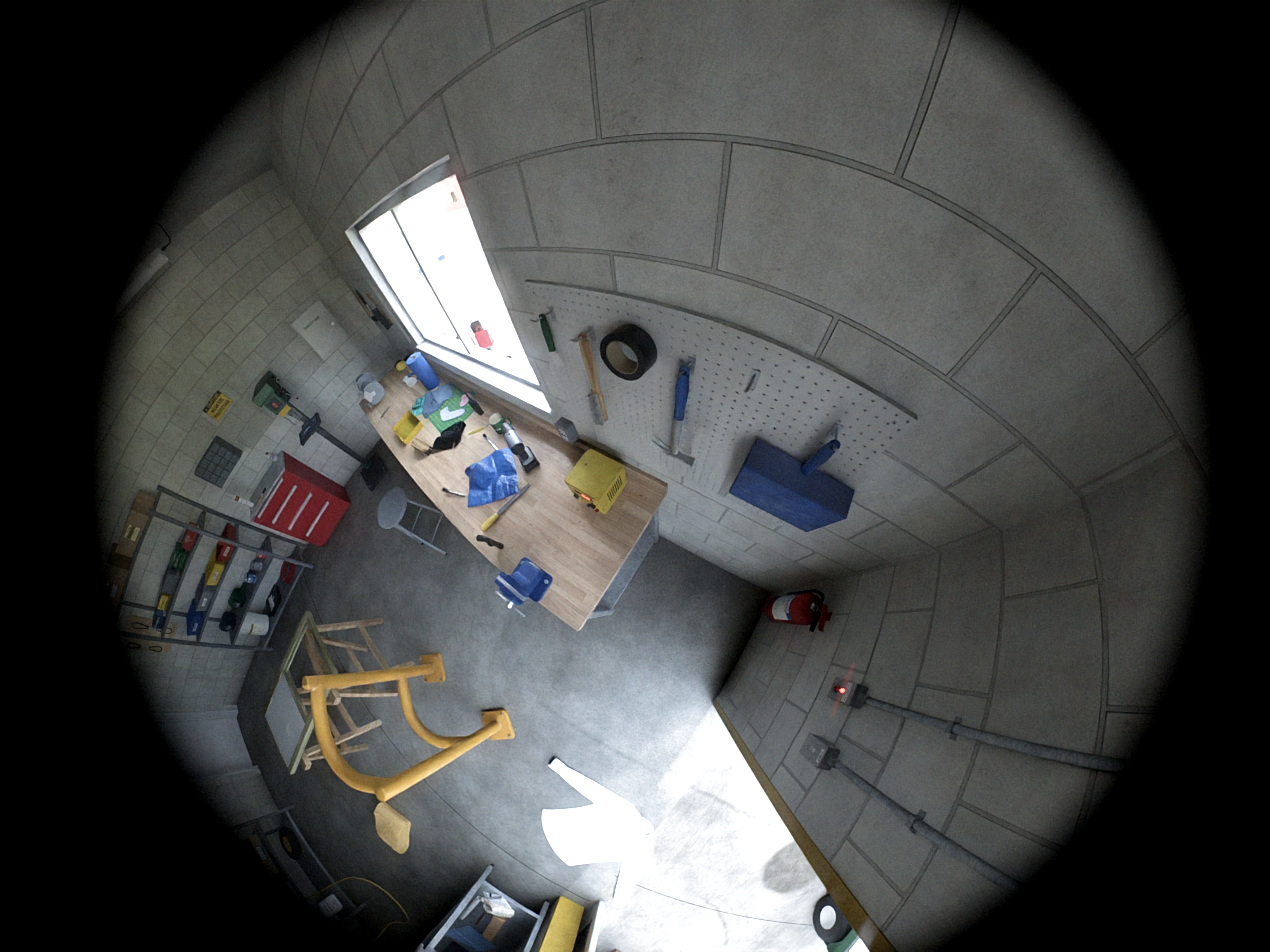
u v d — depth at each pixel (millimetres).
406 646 1490
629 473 1228
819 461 487
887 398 354
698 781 1130
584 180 299
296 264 872
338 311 1454
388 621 1568
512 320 742
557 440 1329
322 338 1369
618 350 581
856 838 189
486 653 1550
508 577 899
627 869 732
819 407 449
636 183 281
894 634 537
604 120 202
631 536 1103
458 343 1428
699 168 232
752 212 258
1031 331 134
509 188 343
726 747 1252
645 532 1816
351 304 1542
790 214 236
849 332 322
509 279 585
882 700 428
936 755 207
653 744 1284
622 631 1680
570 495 1190
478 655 1536
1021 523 287
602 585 1010
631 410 808
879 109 85
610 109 186
